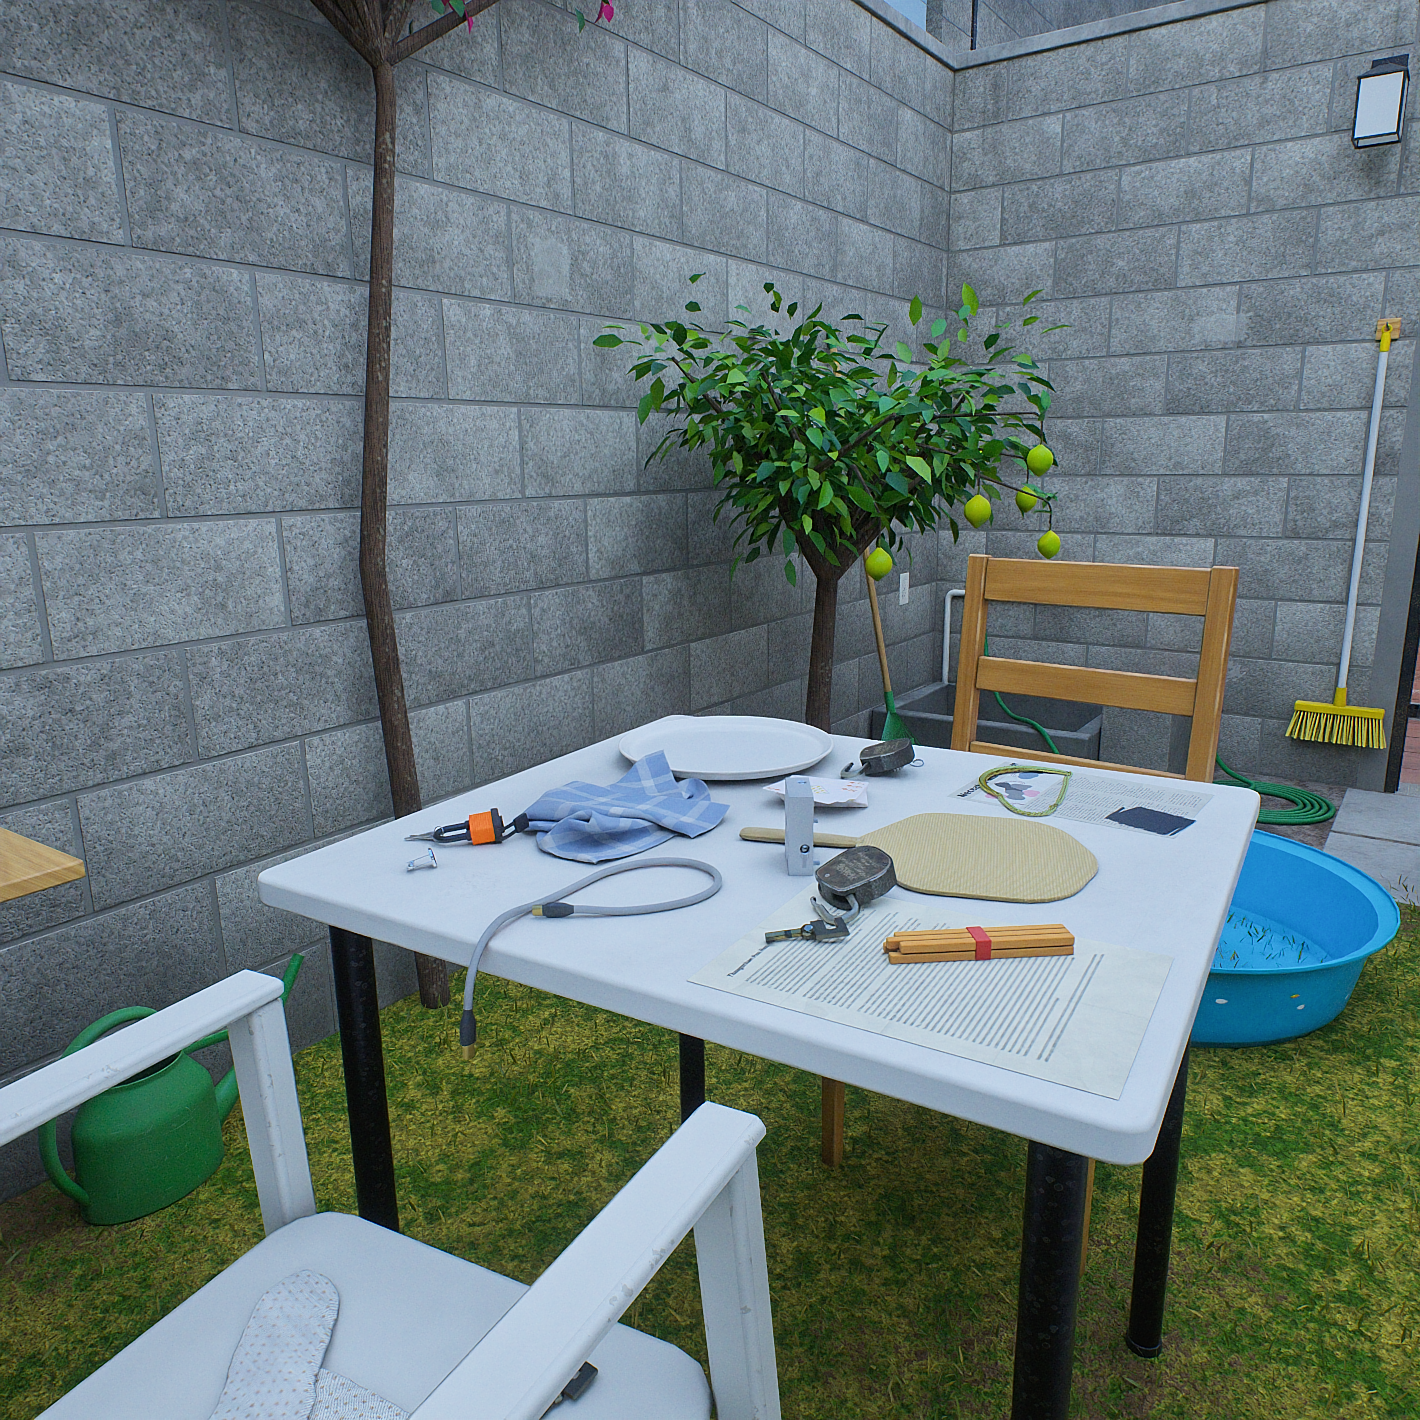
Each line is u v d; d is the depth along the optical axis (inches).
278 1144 35.78
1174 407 141.76
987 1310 55.00
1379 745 134.63
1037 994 29.39
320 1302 32.51
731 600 120.00
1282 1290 56.02
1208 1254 58.60
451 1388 19.09
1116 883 36.90
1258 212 132.11
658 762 48.78
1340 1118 70.30
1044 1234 26.98
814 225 124.46
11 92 57.31
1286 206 130.25
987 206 150.33
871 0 127.78
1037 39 141.96
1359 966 79.83
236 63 67.00
